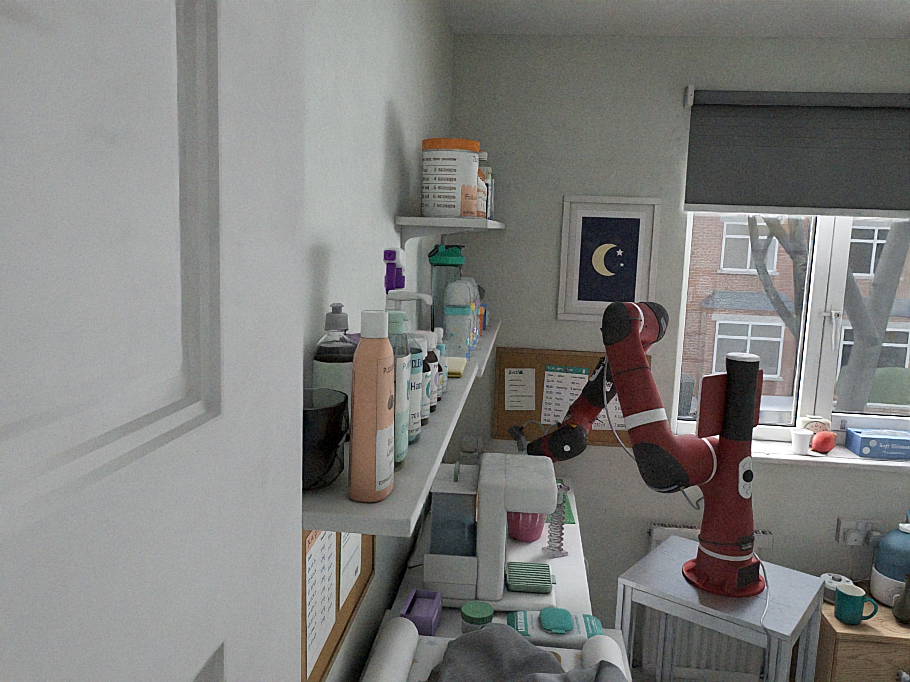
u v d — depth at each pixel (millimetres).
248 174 385
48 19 236
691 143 2379
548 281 2505
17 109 225
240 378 389
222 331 365
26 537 234
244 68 373
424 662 1344
